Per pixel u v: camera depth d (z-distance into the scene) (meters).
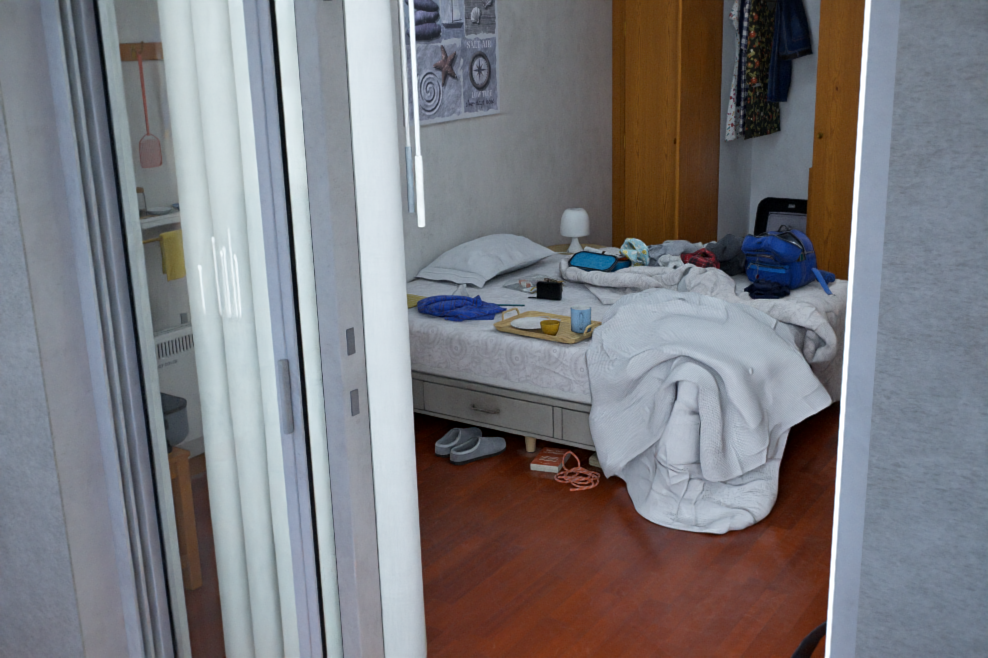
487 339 4.278
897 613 1.317
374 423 2.307
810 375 3.772
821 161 6.101
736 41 6.317
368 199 2.232
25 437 2.335
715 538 3.618
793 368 3.762
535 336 4.191
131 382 2.372
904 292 1.220
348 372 2.010
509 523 3.768
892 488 1.283
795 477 4.078
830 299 4.591
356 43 2.082
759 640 3.019
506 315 4.549
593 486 4.036
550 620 3.149
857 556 1.397
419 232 5.278
